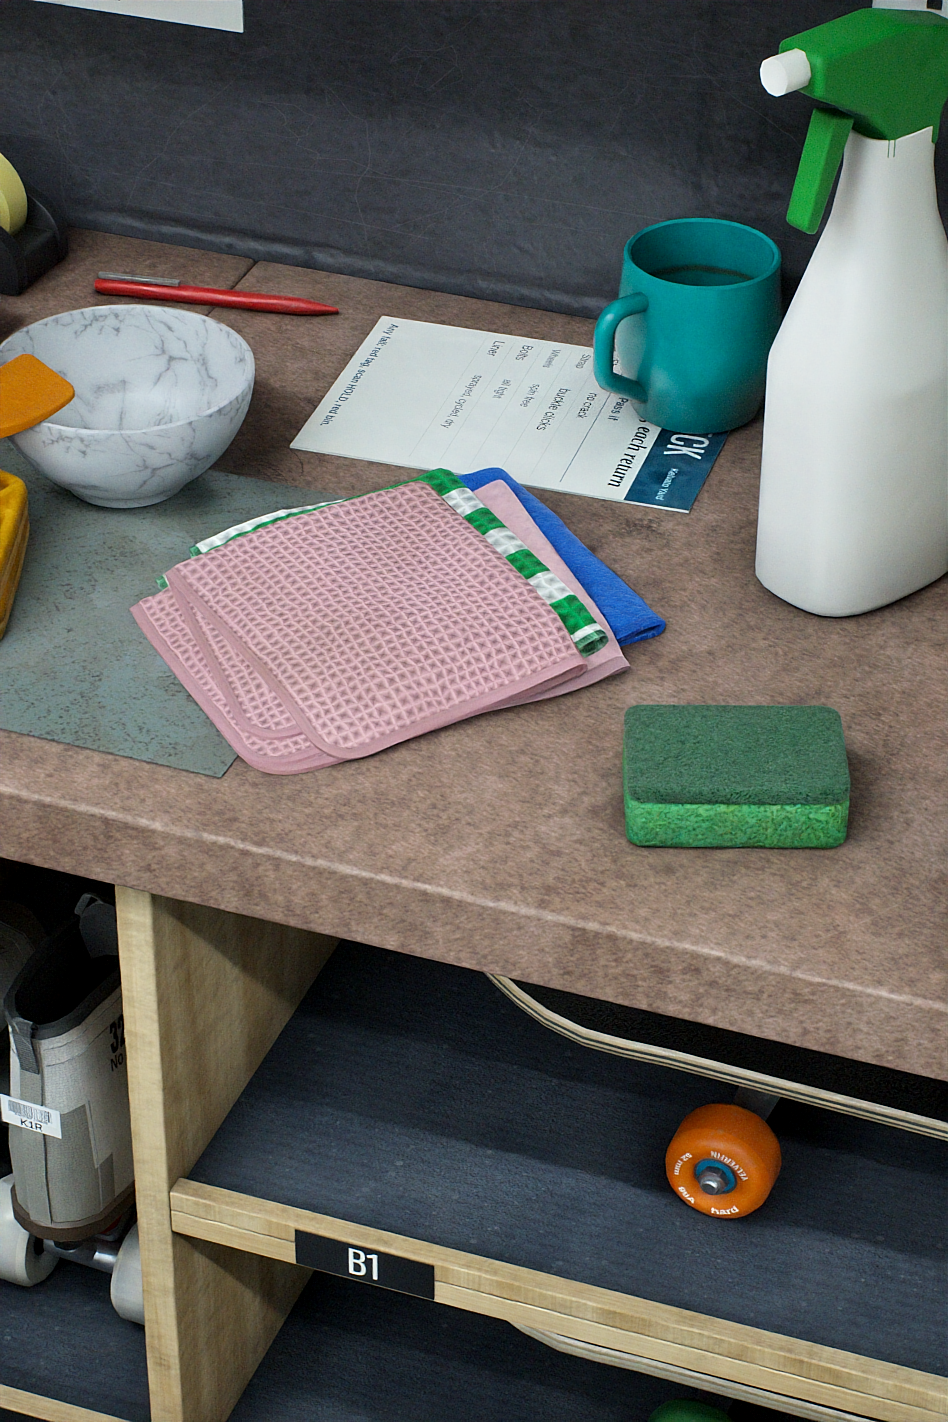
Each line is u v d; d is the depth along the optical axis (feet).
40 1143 5.670
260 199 6.235
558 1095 5.535
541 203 6.033
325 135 6.114
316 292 6.183
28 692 5.108
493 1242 5.250
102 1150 5.738
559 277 6.101
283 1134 5.453
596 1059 5.610
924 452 5.191
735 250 5.792
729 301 5.587
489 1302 5.182
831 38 4.801
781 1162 5.276
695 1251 5.237
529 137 5.970
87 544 5.456
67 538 5.470
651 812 4.763
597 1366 5.916
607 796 4.904
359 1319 6.007
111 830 4.877
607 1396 5.858
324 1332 5.980
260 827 4.837
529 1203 5.323
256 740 4.980
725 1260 5.221
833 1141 5.447
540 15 5.835
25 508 5.382
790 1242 5.254
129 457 5.359
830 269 5.042
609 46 5.821
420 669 5.035
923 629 5.272
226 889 4.860
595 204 5.996
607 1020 5.212
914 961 4.596
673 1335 5.082
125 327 5.691
